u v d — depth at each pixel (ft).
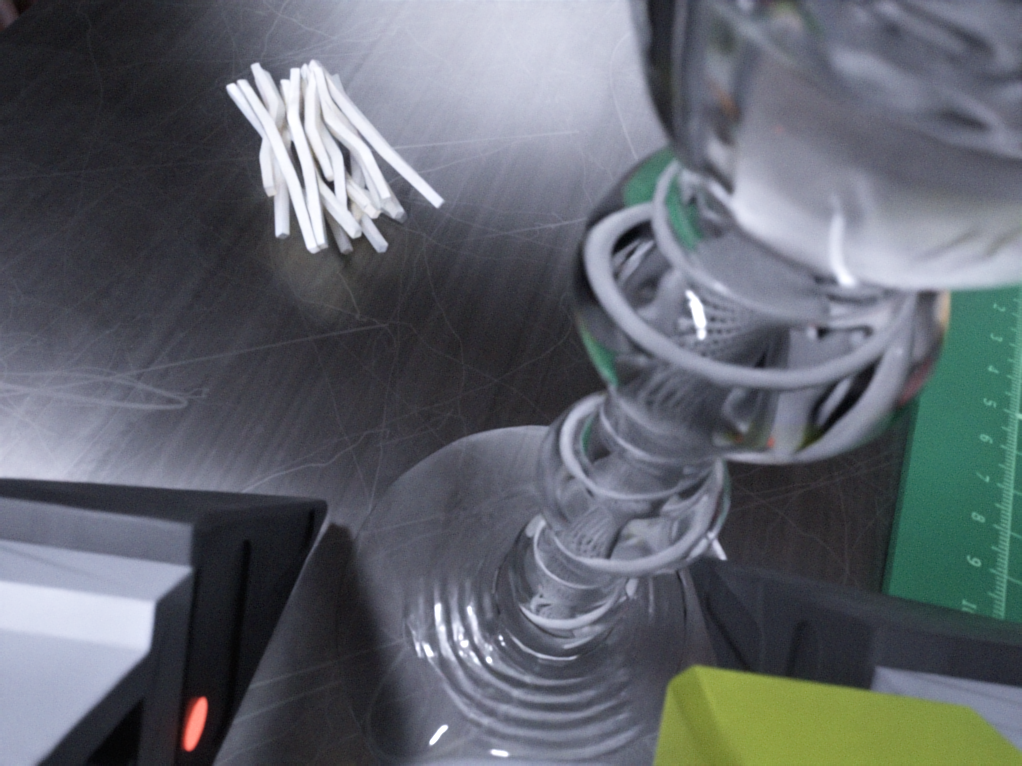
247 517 0.270
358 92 0.654
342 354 0.511
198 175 0.583
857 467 0.507
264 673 0.400
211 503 0.275
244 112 0.579
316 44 0.683
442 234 0.578
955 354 0.554
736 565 0.374
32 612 0.199
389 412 0.491
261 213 0.569
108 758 0.200
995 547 0.474
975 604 0.452
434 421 0.491
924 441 0.510
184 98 0.627
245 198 0.576
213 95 0.632
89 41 0.651
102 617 0.199
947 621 0.240
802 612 0.279
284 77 0.654
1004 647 0.228
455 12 0.731
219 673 0.271
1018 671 0.228
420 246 0.569
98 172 0.574
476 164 0.623
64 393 0.474
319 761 0.381
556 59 0.709
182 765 0.239
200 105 0.624
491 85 0.679
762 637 0.317
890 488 0.501
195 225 0.556
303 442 0.473
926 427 0.517
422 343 0.523
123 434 0.463
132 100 0.619
